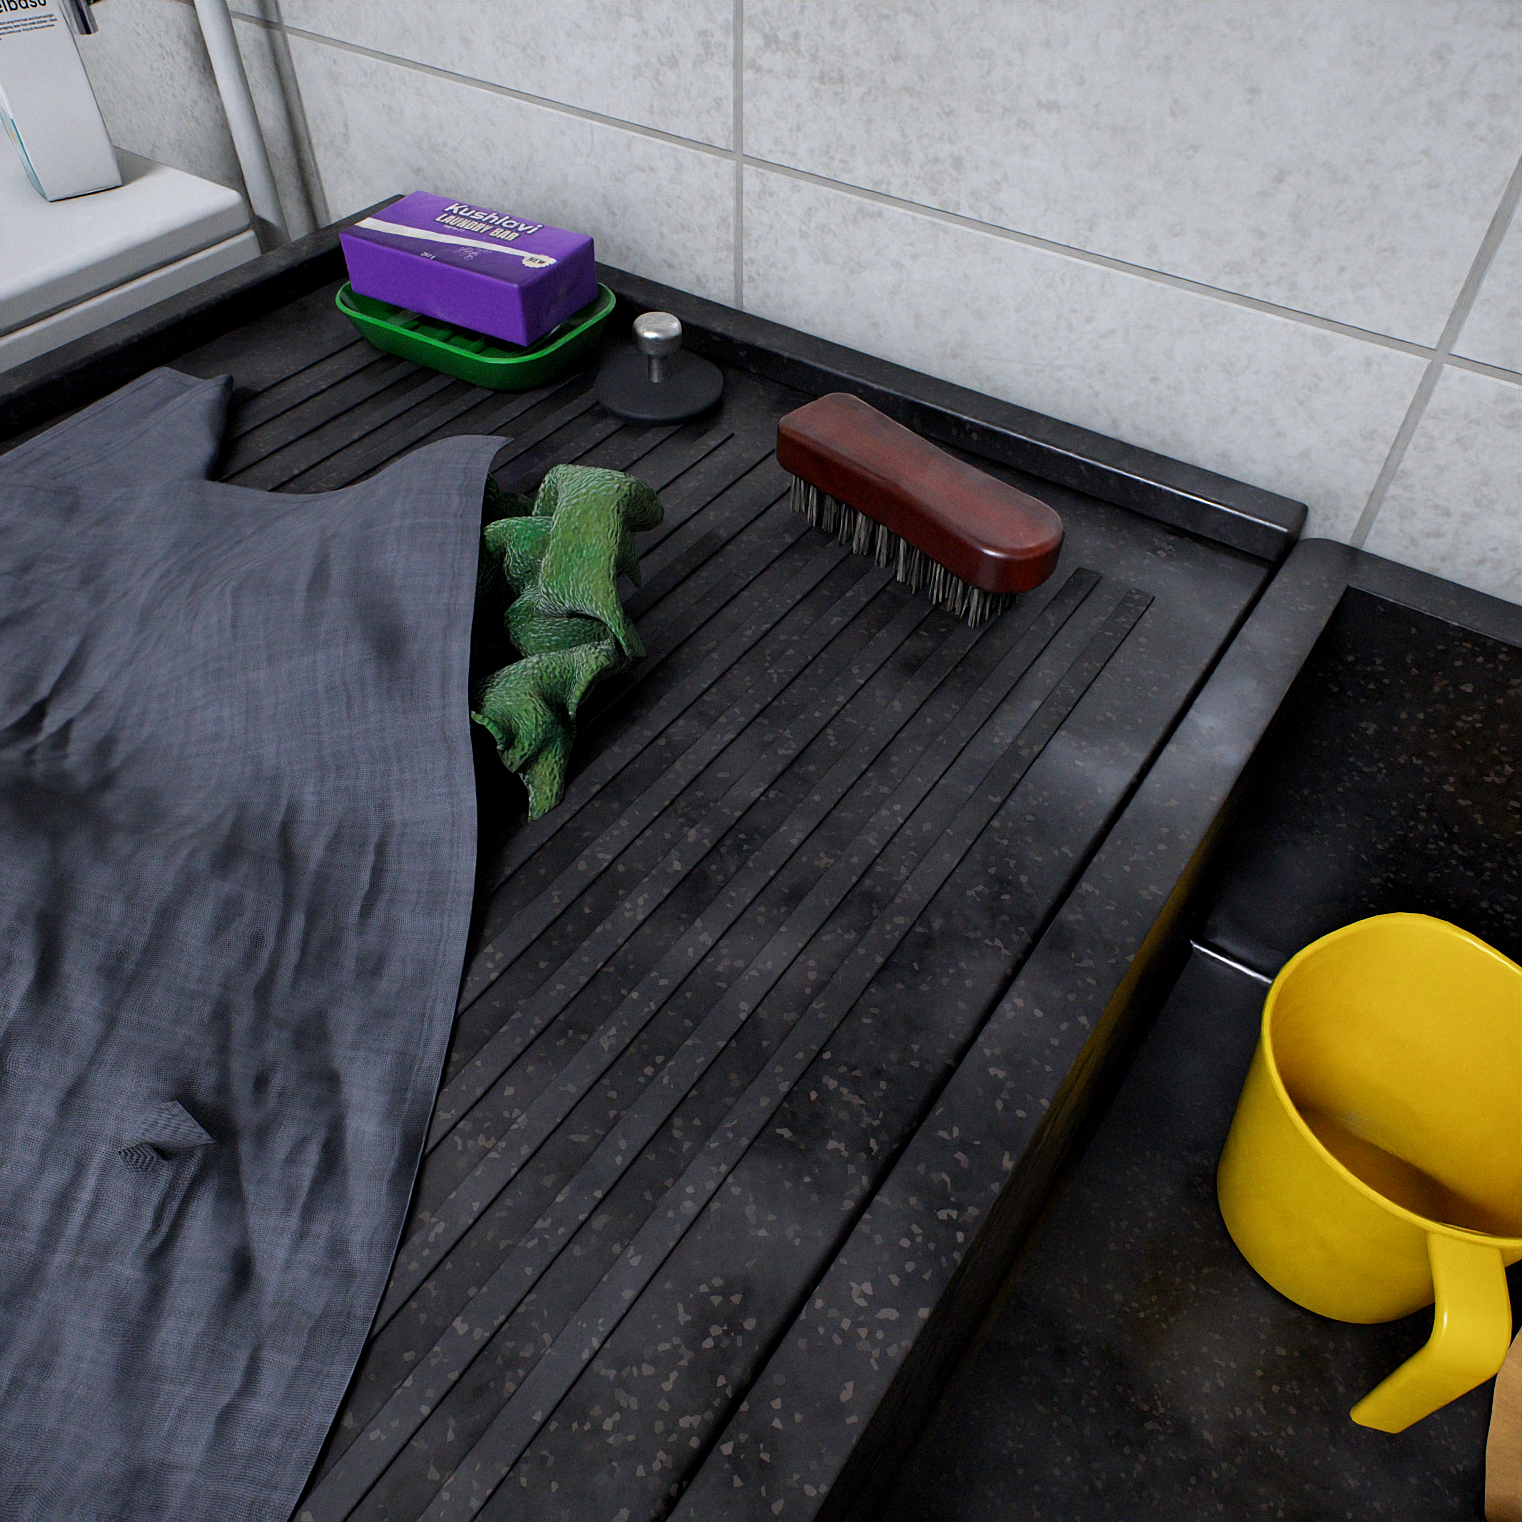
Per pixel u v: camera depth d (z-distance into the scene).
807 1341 0.278
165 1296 0.281
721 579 0.474
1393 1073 0.539
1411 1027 0.523
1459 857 0.514
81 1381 0.272
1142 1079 0.583
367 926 0.350
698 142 0.550
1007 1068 0.325
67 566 0.461
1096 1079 0.472
